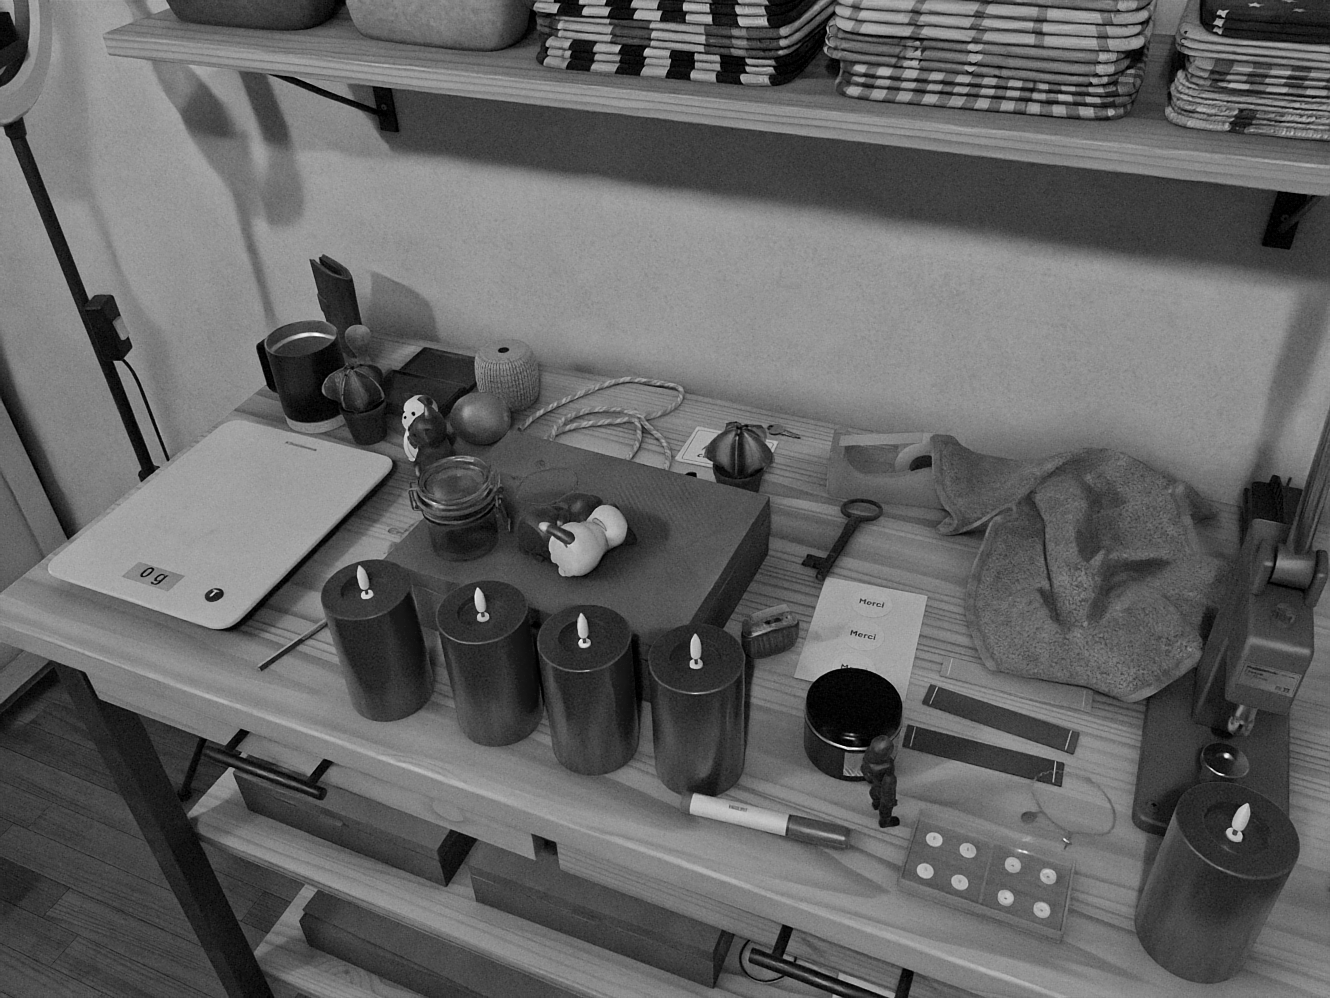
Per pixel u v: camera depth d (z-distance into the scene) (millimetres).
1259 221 1048
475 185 1382
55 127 1619
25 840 2003
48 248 1784
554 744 957
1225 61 785
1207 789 767
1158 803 891
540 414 1378
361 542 1206
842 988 884
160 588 1118
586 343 1457
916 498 1208
